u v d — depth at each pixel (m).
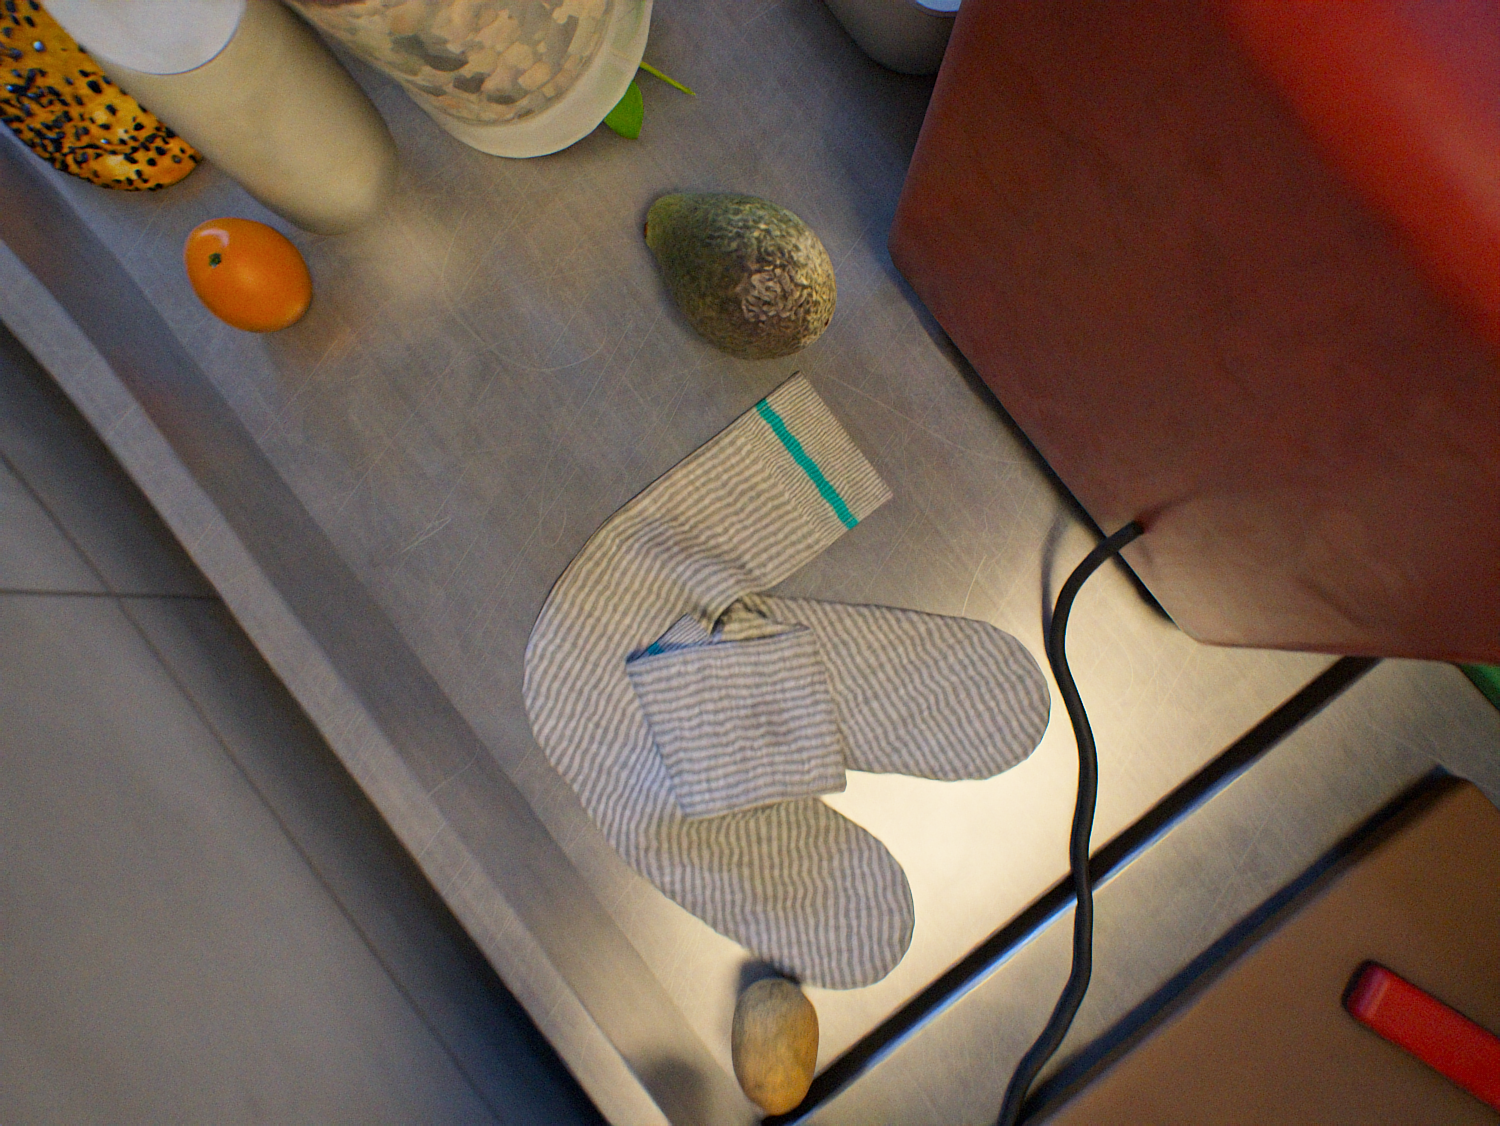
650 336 0.419
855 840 0.406
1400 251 0.172
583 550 0.412
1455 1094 0.386
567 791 0.413
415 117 0.424
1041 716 0.407
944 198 0.313
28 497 0.316
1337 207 0.177
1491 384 0.175
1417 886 0.389
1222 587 0.326
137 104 0.410
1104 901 0.408
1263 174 0.187
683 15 0.424
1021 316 0.321
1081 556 0.413
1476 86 0.161
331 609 0.369
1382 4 0.162
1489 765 0.408
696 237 0.365
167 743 0.290
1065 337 0.304
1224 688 0.410
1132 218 0.233
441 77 0.345
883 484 0.412
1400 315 0.181
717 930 0.406
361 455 0.419
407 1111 0.274
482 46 0.334
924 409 0.416
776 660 0.401
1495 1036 0.378
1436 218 0.166
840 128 0.421
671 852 0.407
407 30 0.307
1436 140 0.163
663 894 0.411
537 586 0.416
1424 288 0.173
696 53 0.424
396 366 0.421
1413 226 0.169
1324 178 0.175
